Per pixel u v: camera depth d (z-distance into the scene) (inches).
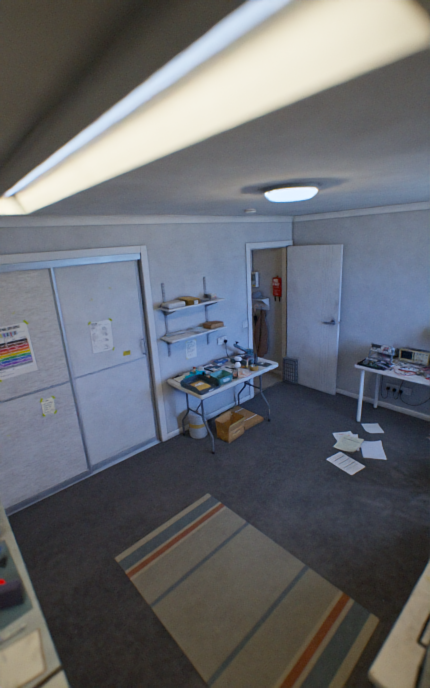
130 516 109.38
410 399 157.07
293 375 201.56
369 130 37.18
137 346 136.16
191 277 144.57
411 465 124.47
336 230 164.99
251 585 84.62
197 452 141.29
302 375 196.40
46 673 40.99
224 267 155.99
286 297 193.90
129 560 93.60
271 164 51.66
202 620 77.36
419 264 140.90
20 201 52.93
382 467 124.53
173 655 71.13
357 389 176.95
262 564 90.01
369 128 36.47
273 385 200.97
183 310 145.06
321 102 28.60
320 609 78.03
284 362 200.82
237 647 71.70
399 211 141.54
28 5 15.21
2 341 102.51
